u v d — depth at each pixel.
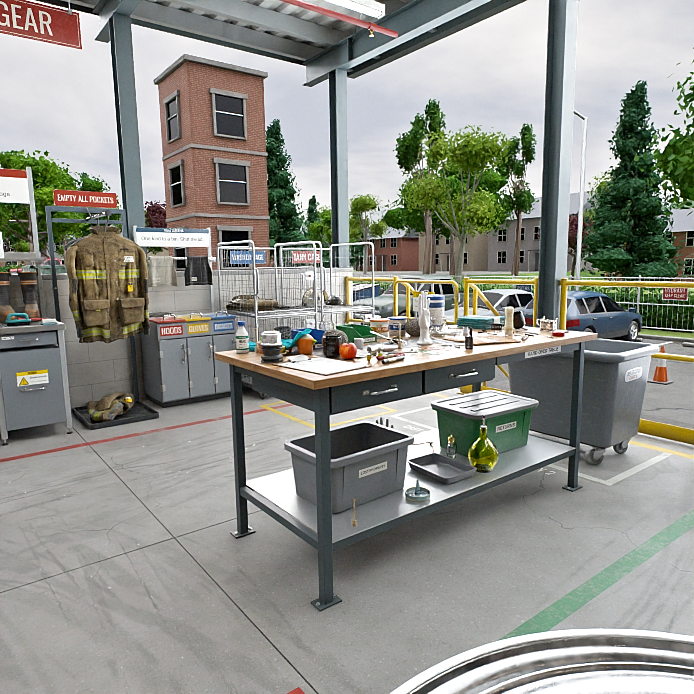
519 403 2.943
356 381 1.917
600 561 2.271
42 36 3.723
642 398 3.431
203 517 2.726
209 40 5.993
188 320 4.847
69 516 2.761
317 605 1.993
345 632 1.857
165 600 2.052
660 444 3.697
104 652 1.779
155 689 1.619
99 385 4.984
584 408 3.299
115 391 5.075
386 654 1.749
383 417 4.454
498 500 2.868
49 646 1.811
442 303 3.070
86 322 4.183
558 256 4.267
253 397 5.203
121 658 1.750
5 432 3.888
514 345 2.500
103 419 4.325
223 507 2.836
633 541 2.428
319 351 2.410
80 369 4.872
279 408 4.786
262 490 2.453
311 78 6.678
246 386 5.684
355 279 6.368
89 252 4.166
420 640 1.812
